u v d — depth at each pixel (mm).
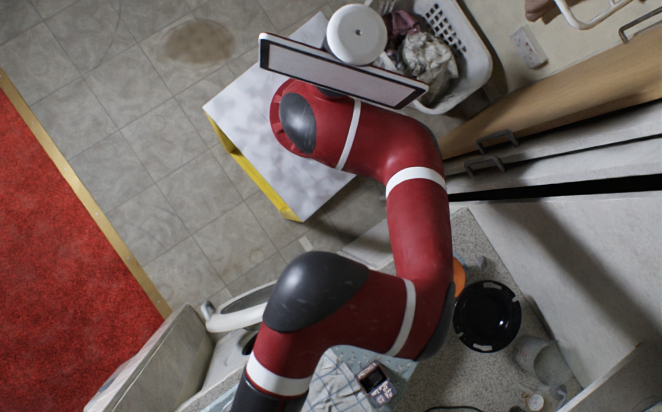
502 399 1358
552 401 1381
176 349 1568
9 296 1994
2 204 1993
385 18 2116
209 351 1973
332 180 1307
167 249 2087
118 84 2063
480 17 2034
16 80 2004
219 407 1193
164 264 2084
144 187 2075
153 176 2081
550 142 1000
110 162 2055
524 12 1795
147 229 2075
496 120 1591
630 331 988
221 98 1265
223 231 2122
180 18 2103
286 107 968
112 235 2052
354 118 928
